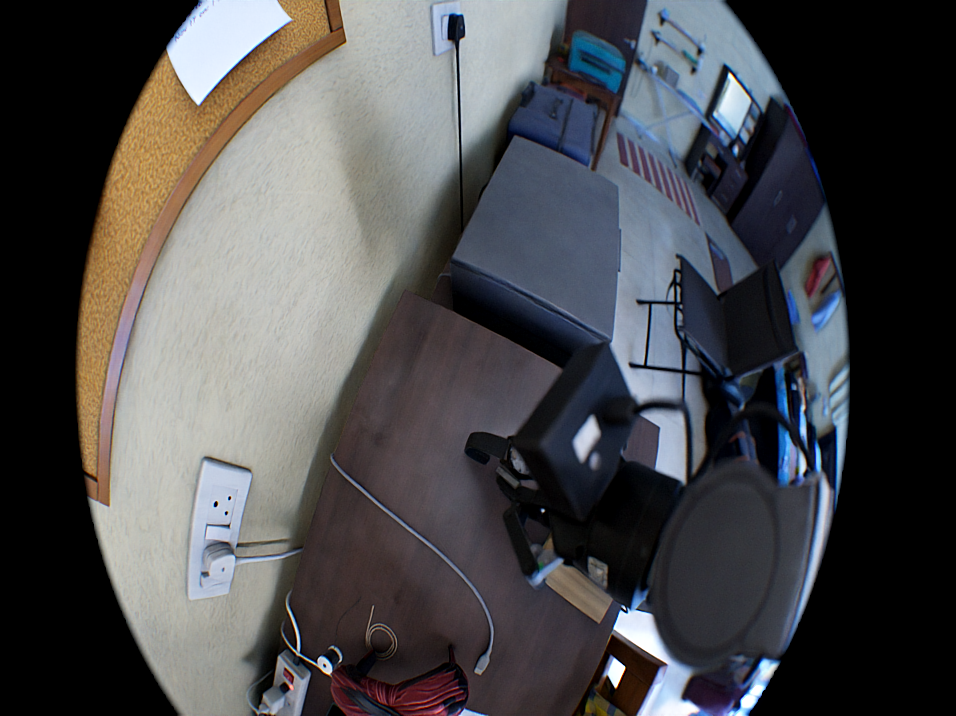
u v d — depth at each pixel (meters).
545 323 0.458
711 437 0.993
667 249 1.487
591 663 0.263
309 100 0.161
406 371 0.414
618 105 2.048
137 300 0.053
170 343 0.103
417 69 0.283
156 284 0.075
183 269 0.102
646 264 1.423
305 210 0.228
